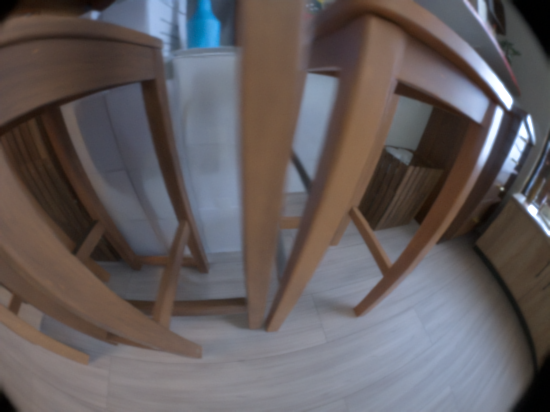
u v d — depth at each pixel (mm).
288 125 115
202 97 358
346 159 156
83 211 450
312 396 347
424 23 65
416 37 88
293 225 678
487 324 376
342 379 380
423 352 394
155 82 239
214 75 330
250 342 477
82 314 103
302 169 299
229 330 502
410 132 822
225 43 477
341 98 137
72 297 91
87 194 366
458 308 492
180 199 412
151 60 207
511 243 455
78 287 101
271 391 362
